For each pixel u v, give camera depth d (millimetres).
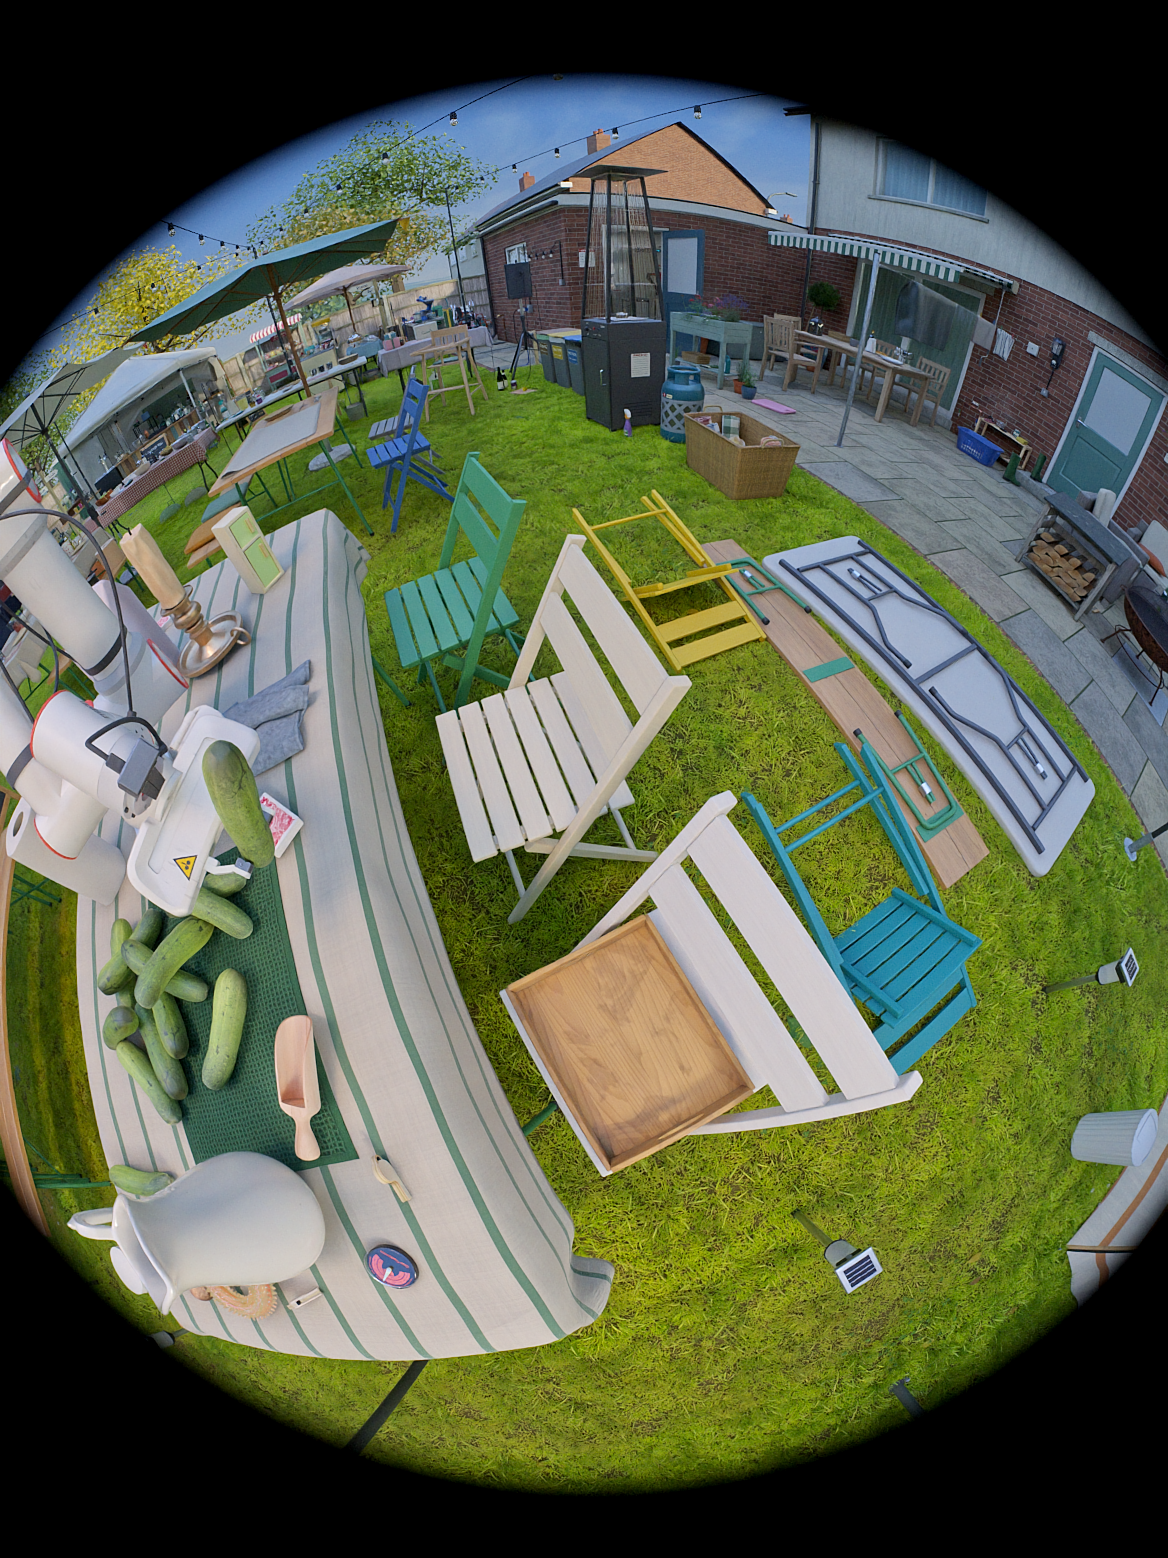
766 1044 508
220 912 457
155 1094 341
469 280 6895
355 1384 436
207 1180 227
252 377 6518
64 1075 830
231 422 2946
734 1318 640
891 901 1190
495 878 1311
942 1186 752
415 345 3358
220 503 1956
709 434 2122
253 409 2981
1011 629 1804
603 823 1375
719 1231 807
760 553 1993
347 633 850
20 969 1034
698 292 3531
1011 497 2817
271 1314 221
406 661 1135
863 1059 394
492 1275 300
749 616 1712
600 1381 535
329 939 494
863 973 1025
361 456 3059
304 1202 289
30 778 253
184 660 749
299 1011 449
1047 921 1091
